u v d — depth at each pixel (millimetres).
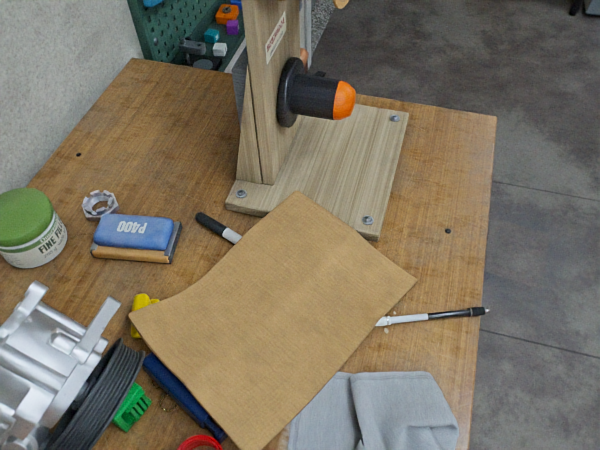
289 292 635
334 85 657
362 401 539
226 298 639
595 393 1458
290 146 784
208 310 626
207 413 533
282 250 666
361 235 690
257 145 679
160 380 553
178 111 869
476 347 598
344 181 738
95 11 881
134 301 606
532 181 1956
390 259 675
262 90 603
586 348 1541
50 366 454
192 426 550
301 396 561
